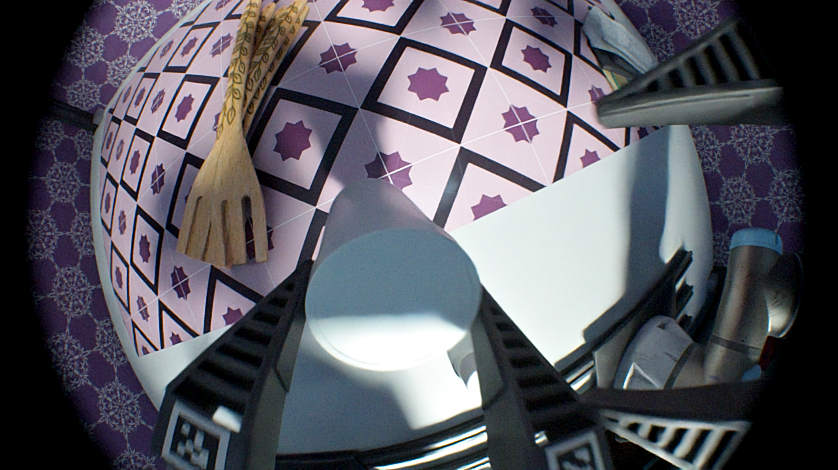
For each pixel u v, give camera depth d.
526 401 0.059
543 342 0.236
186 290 0.210
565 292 0.238
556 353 0.237
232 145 0.180
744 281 0.073
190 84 0.212
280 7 0.221
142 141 0.204
